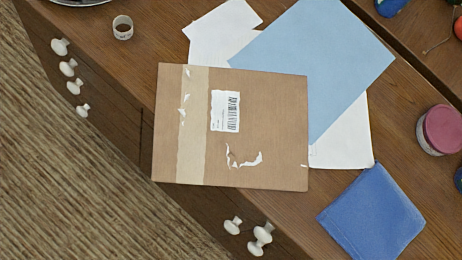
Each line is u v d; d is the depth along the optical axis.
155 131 0.835
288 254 0.958
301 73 0.856
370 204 0.788
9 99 1.735
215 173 0.812
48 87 1.745
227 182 0.808
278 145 0.821
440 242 0.778
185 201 1.408
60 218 1.630
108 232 1.617
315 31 0.877
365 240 0.770
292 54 0.864
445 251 0.774
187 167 0.822
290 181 0.806
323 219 0.784
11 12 1.823
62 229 1.620
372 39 0.875
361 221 0.781
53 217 1.630
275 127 0.828
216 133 0.826
